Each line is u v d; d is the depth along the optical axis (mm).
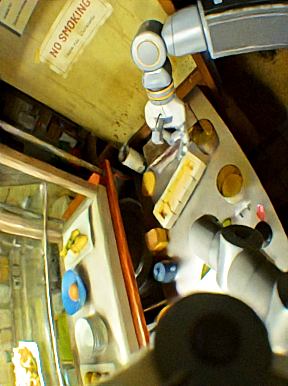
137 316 433
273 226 394
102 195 598
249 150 1306
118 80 577
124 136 767
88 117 645
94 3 374
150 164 660
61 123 3037
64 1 345
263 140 1228
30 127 2790
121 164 1072
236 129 1417
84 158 3200
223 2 172
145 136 776
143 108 692
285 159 1076
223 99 1418
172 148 622
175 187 616
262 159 1216
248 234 60
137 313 436
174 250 599
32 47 400
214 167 556
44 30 381
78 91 558
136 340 411
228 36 198
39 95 514
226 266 60
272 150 1163
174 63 580
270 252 387
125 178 1334
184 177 598
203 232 75
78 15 385
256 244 55
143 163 739
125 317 426
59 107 574
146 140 800
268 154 1184
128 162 693
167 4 410
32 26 358
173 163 674
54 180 488
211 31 199
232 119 1457
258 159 1241
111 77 561
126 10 414
